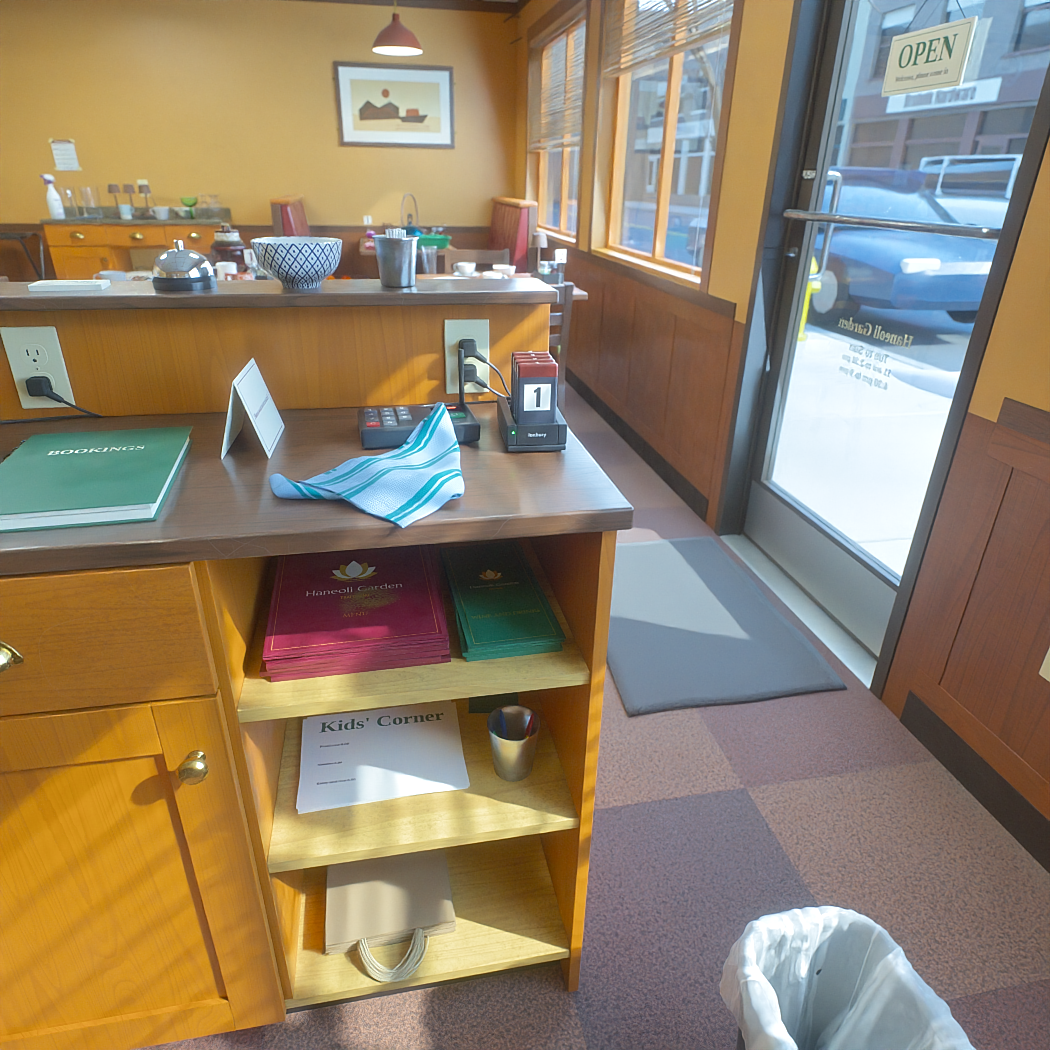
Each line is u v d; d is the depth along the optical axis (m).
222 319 1.044
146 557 0.724
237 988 1.025
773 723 1.828
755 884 1.409
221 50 5.269
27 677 0.754
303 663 0.895
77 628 0.741
